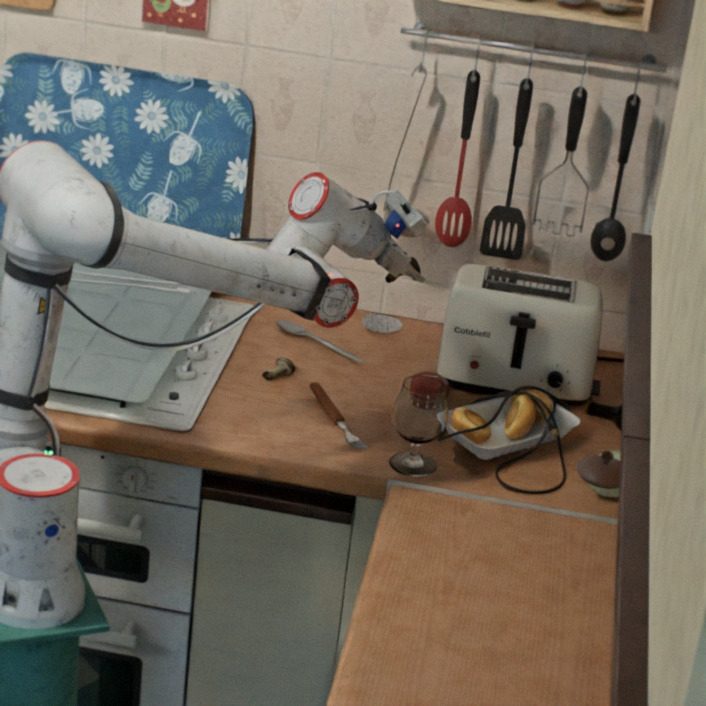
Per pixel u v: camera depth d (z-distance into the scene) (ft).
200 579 9.476
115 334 8.229
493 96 10.070
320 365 10.044
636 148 10.060
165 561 9.463
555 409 9.482
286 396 9.658
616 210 10.236
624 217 10.246
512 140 10.162
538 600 8.100
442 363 9.903
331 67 10.157
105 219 7.595
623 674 4.447
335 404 9.633
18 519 7.969
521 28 9.878
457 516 8.699
